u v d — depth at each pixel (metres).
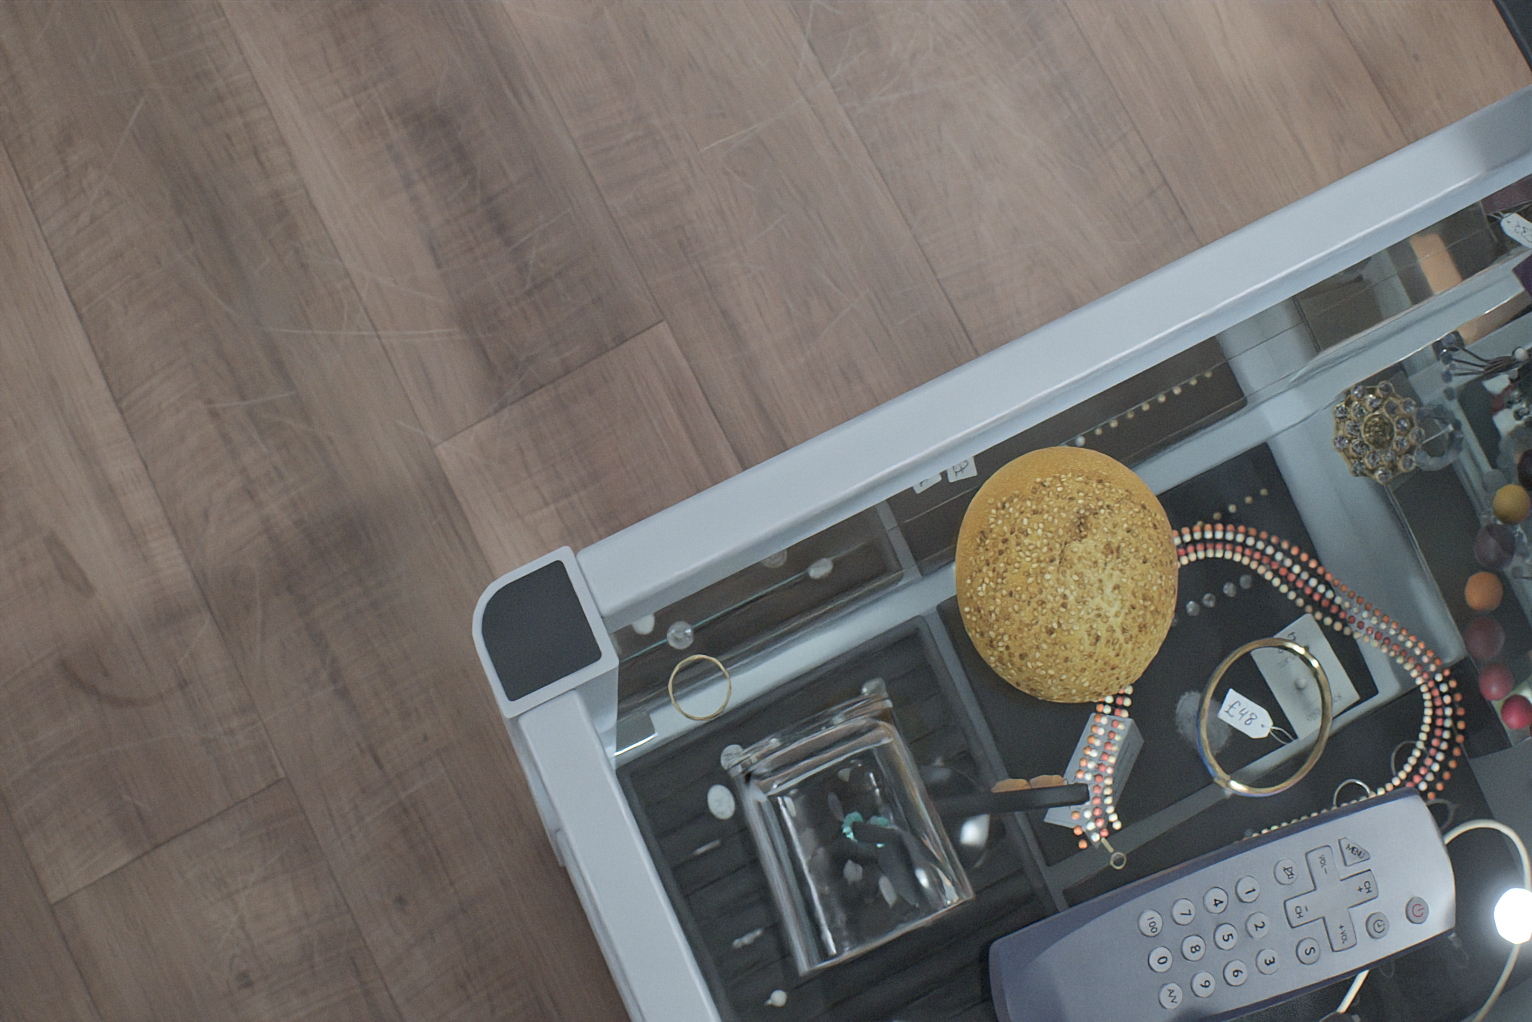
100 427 1.671
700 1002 0.709
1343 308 1.696
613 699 0.812
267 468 1.664
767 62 1.736
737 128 1.724
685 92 1.730
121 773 1.615
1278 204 1.713
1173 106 1.730
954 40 1.741
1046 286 1.698
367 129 1.722
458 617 1.641
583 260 1.700
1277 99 1.732
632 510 1.659
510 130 1.723
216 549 1.651
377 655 1.635
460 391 1.678
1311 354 1.687
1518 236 1.709
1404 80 1.737
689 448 1.669
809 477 0.746
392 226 1.706
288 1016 1.578
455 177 1.714
